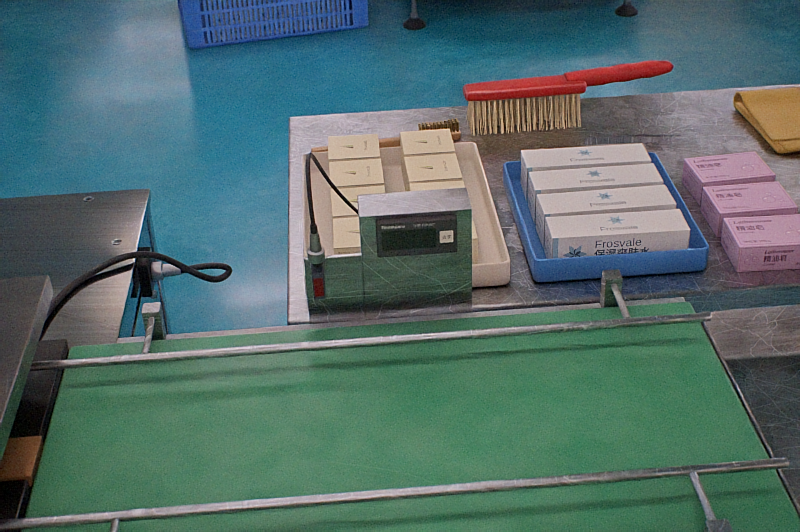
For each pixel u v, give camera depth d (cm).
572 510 86.0
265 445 93.3
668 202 130.0
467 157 149.4
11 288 100.4
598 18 404.9
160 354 100.2
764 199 133.2
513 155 151.5
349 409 96.7
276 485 89.4
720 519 81.0
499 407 96.2
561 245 125.1
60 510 87.9
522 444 92.3
